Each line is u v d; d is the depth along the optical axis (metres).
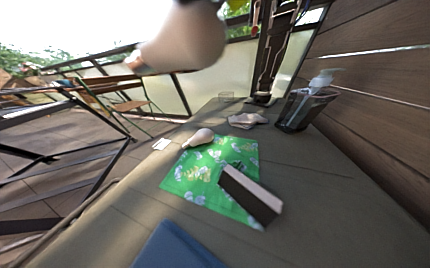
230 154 0.236
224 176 0.162
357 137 0.242
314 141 0.251
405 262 0.098
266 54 0.334
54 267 0.113
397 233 0.114
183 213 0.147
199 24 0.060
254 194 0.128
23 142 1.157
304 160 0.206
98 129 1.290
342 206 0.138
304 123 0.254
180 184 0.184
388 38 0.208
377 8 0.239
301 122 0.243
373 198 0.144
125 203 0.165
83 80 0.567
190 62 0.083
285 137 0.274
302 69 0.519
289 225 0.126
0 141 1.229
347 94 0.278
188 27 0.060
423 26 0.167
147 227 0.137
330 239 0.114
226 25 0.500
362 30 0.259
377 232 0.115
